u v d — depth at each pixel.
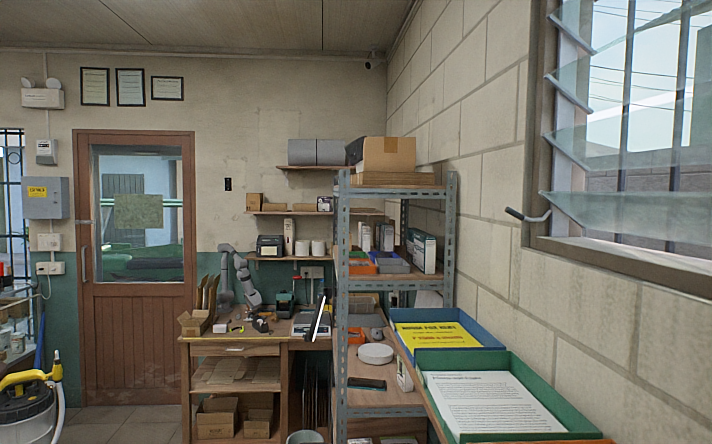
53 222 2.864
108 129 2.838
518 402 0.792
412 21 2.100
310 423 2.584
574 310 0.734
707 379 0.480
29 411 1.898
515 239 0.960
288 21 2.379
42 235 2.825
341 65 2.889
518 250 0.945
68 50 2.779
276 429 2.516
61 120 2.817
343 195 1.328
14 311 2.759
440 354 0.929
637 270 0.613
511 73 0.988
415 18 2.032
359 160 1.811
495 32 1.082
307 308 2.879
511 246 0.985
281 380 2.344
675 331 0.525
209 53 2.837
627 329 0.607
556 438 0.620
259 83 2.869
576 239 0.855
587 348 0.701
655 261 0.594
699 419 0.493
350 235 1.787
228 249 2.713
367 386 1.496
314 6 2.179
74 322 2.921
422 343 1.091
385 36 2.595
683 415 0.514
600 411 0.666
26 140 2.815
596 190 3.024
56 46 2.760
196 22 2.407
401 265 1.558
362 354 1.718
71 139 2.830
